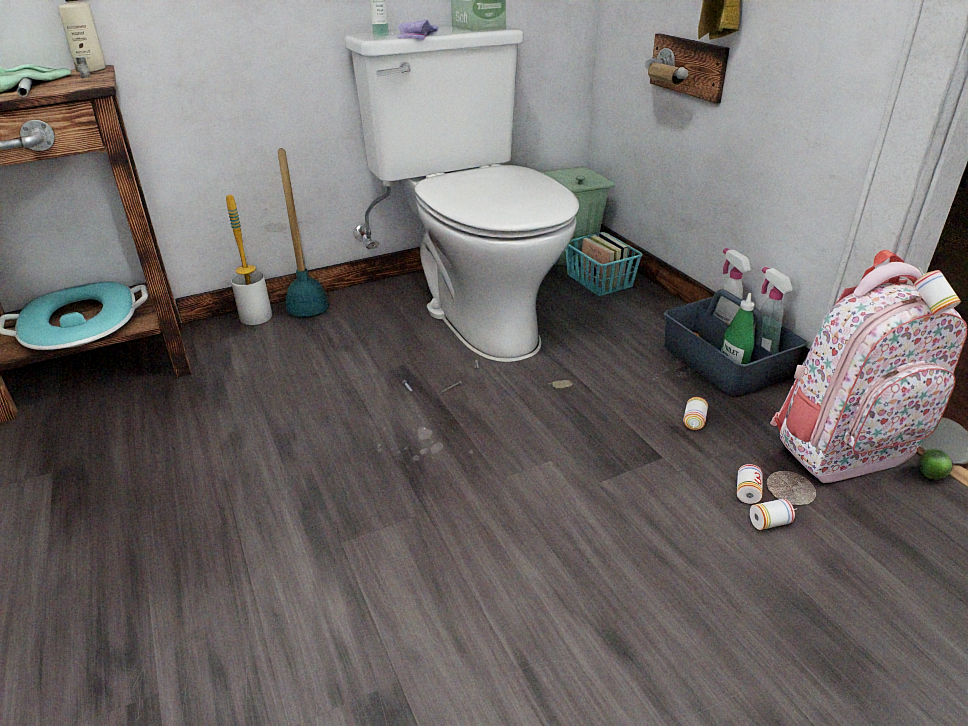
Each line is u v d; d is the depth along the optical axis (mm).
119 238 1811
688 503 1370
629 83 2067
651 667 1067
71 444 1541
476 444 1534
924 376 1240
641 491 1402
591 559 1254
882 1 1293
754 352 1699
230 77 1736
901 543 1268
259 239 1993
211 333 1959
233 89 1754
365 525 1331
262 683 1049
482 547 1281
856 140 1431
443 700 1025
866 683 1031
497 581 1215
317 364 1815
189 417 1625
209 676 1058
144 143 1721
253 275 2005
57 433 1575
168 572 1233
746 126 1699
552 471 1456
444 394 1696
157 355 1862
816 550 1260
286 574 1230
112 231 1794
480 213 1571
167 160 1768
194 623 1141
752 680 1043
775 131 1621
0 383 1570
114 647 1099
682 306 1841
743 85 1671
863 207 1441
